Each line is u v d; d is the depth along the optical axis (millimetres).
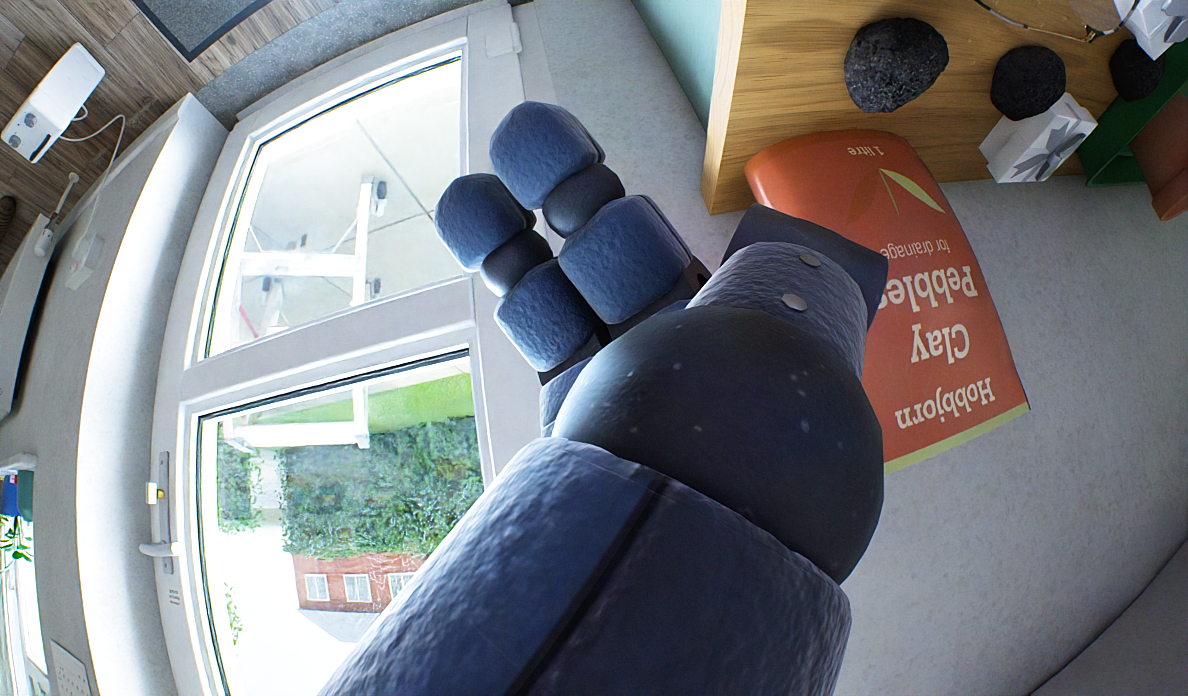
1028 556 198
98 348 422
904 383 201
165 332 588
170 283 615
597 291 67
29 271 476
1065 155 192
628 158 350
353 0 626
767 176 247
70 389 394
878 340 204
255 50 631
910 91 157
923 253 204
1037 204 289
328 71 760
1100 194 281
